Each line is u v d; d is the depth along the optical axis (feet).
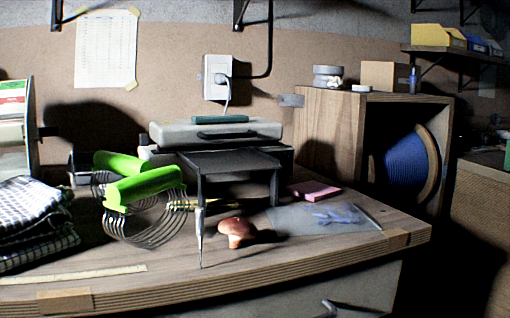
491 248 3.234
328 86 3.235
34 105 2.482
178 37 3.139
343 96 2.983
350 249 1.708
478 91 4.950
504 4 4.960
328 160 3.231
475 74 4.852
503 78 5.210
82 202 2.132
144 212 2.040
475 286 3.395
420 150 3.396
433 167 3.363
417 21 4.193
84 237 1.690
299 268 1.607
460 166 3.551
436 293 3.884
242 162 2.185
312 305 1.730
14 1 2.487
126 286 1.325
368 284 1.861
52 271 1.364
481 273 3.334
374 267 1.850
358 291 1.842
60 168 2.817
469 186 3.480
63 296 1.209
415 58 4.284
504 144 4.206
